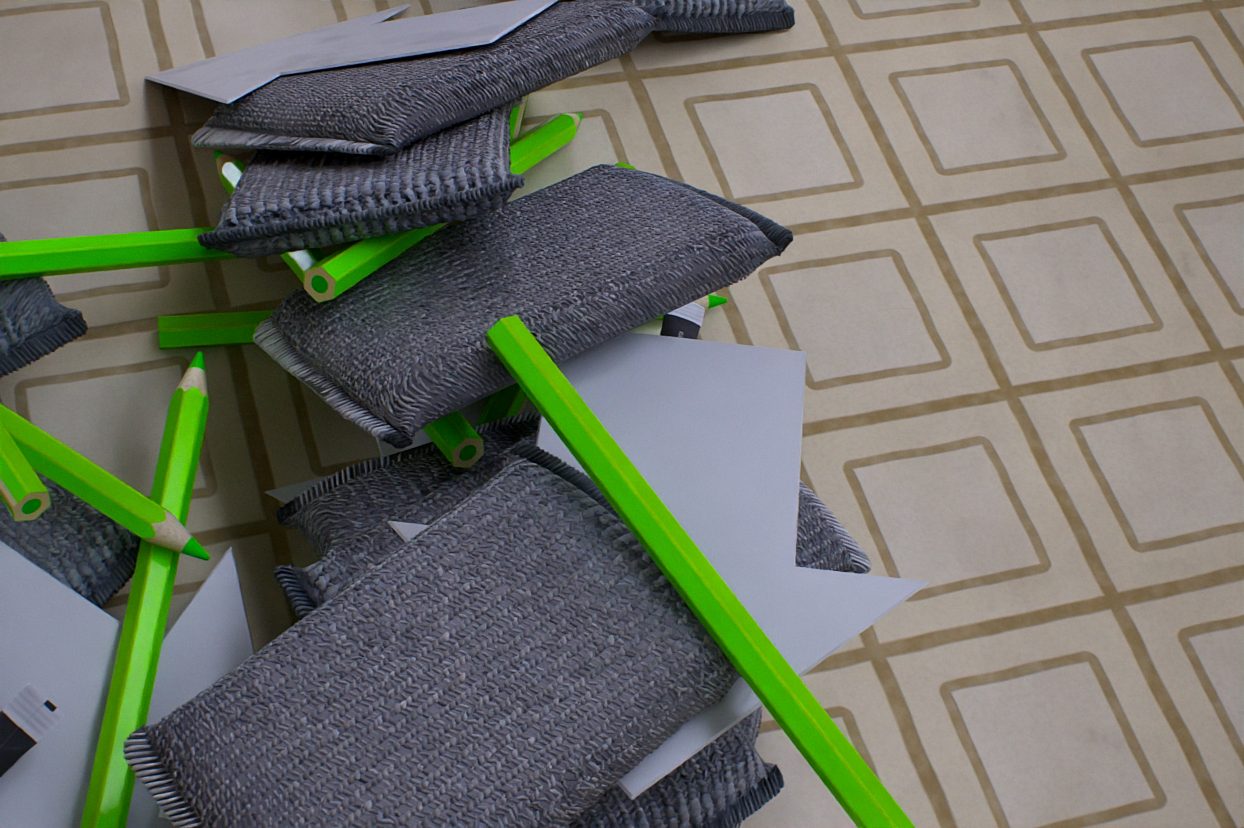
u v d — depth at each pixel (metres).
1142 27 0.737
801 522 0.503
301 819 0.426
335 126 0.547
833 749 0.438
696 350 0.533
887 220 0.660
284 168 0.558
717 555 0.493
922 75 0.704
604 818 0.482
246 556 0.550
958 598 0.575
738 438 0.516
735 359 0.532
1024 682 0.561
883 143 0.681
